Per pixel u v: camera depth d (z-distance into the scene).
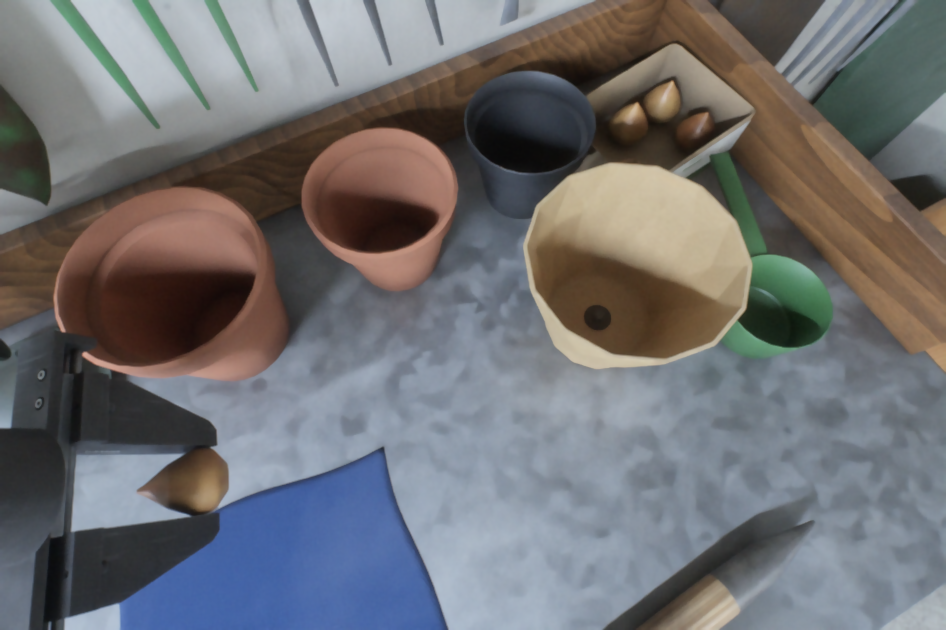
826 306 0.422
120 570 0.247
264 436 0.431
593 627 0.378
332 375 0.450
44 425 0.237
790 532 0.384
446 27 0.451
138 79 0.364
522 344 0.459
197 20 0.350
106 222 0.368
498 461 0.422
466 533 0.402
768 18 0.562
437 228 0.381
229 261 0.437
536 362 0.453
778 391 0.442
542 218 0.378
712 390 0.443
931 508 0.407
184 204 0.386
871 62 0.885
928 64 1.039
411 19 0.428
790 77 0.875
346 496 0.412
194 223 0.397
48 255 0.425
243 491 0.415
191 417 0.308
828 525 0.403
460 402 0.441
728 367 0.450
